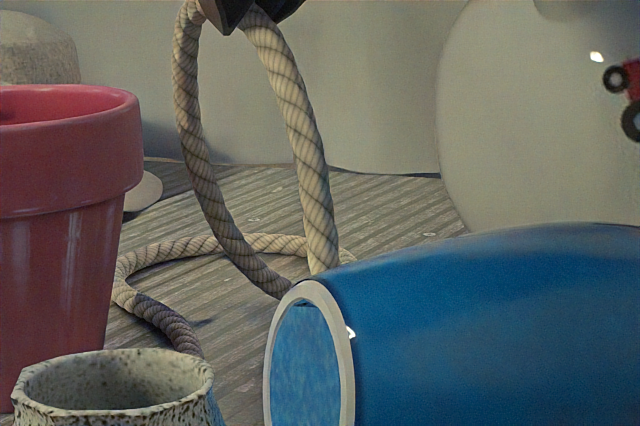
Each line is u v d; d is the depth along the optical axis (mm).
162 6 1157
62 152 561
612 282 397
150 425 310
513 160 663
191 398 316
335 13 1080
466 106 691
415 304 391
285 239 845
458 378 383
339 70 1090
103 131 573
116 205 606
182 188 1069
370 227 909
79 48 1209
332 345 395
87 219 589
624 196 619
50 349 604
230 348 682
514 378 383
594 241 411
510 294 393
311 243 510
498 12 674
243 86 1132
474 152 690
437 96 726
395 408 383
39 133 555
